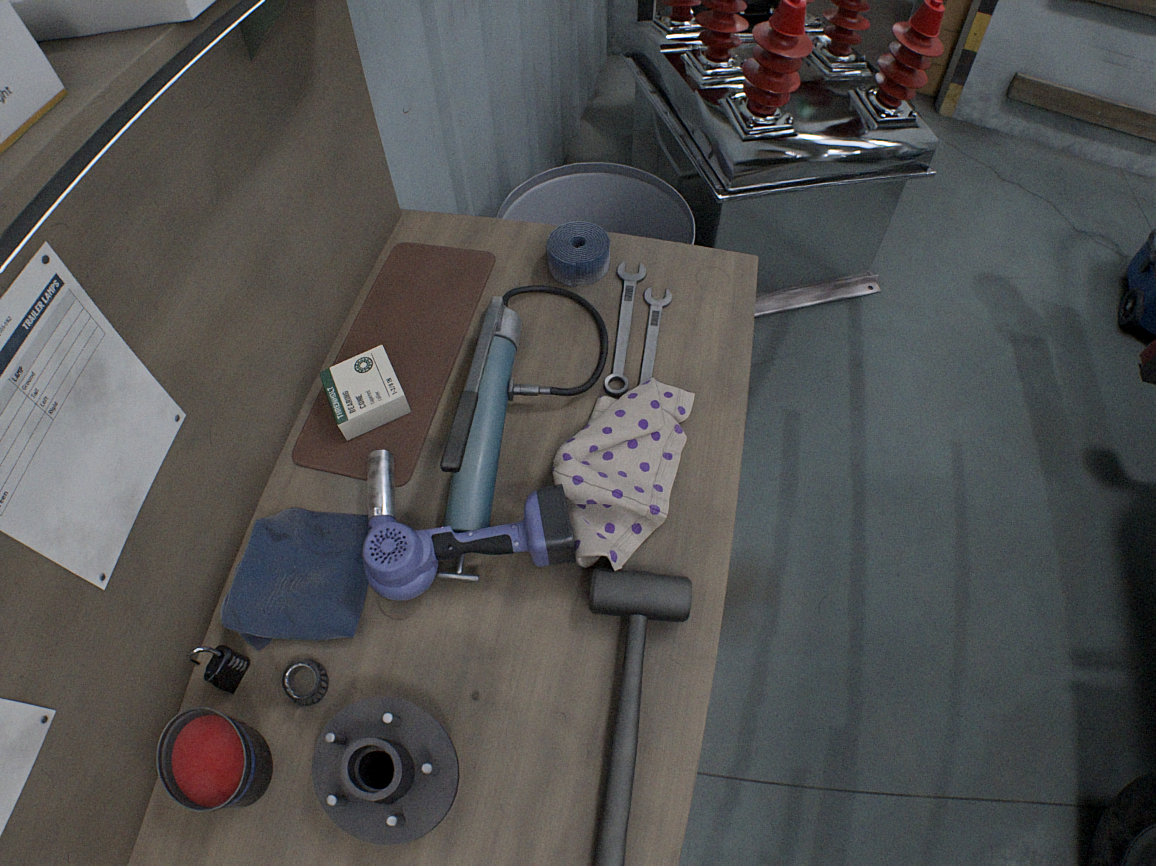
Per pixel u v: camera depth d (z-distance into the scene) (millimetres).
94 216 483
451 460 705
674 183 2035
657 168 2141
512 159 1886
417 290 1047
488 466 828
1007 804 1319
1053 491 1773
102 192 485
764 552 1720
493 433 853
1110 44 2242
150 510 633
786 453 1874
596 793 666
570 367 963
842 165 1635
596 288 1043
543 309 1022
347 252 983
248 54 629
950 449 1865
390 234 1119
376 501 802
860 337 2092
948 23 2576
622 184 1711
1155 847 1072
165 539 663
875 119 1609
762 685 1536
